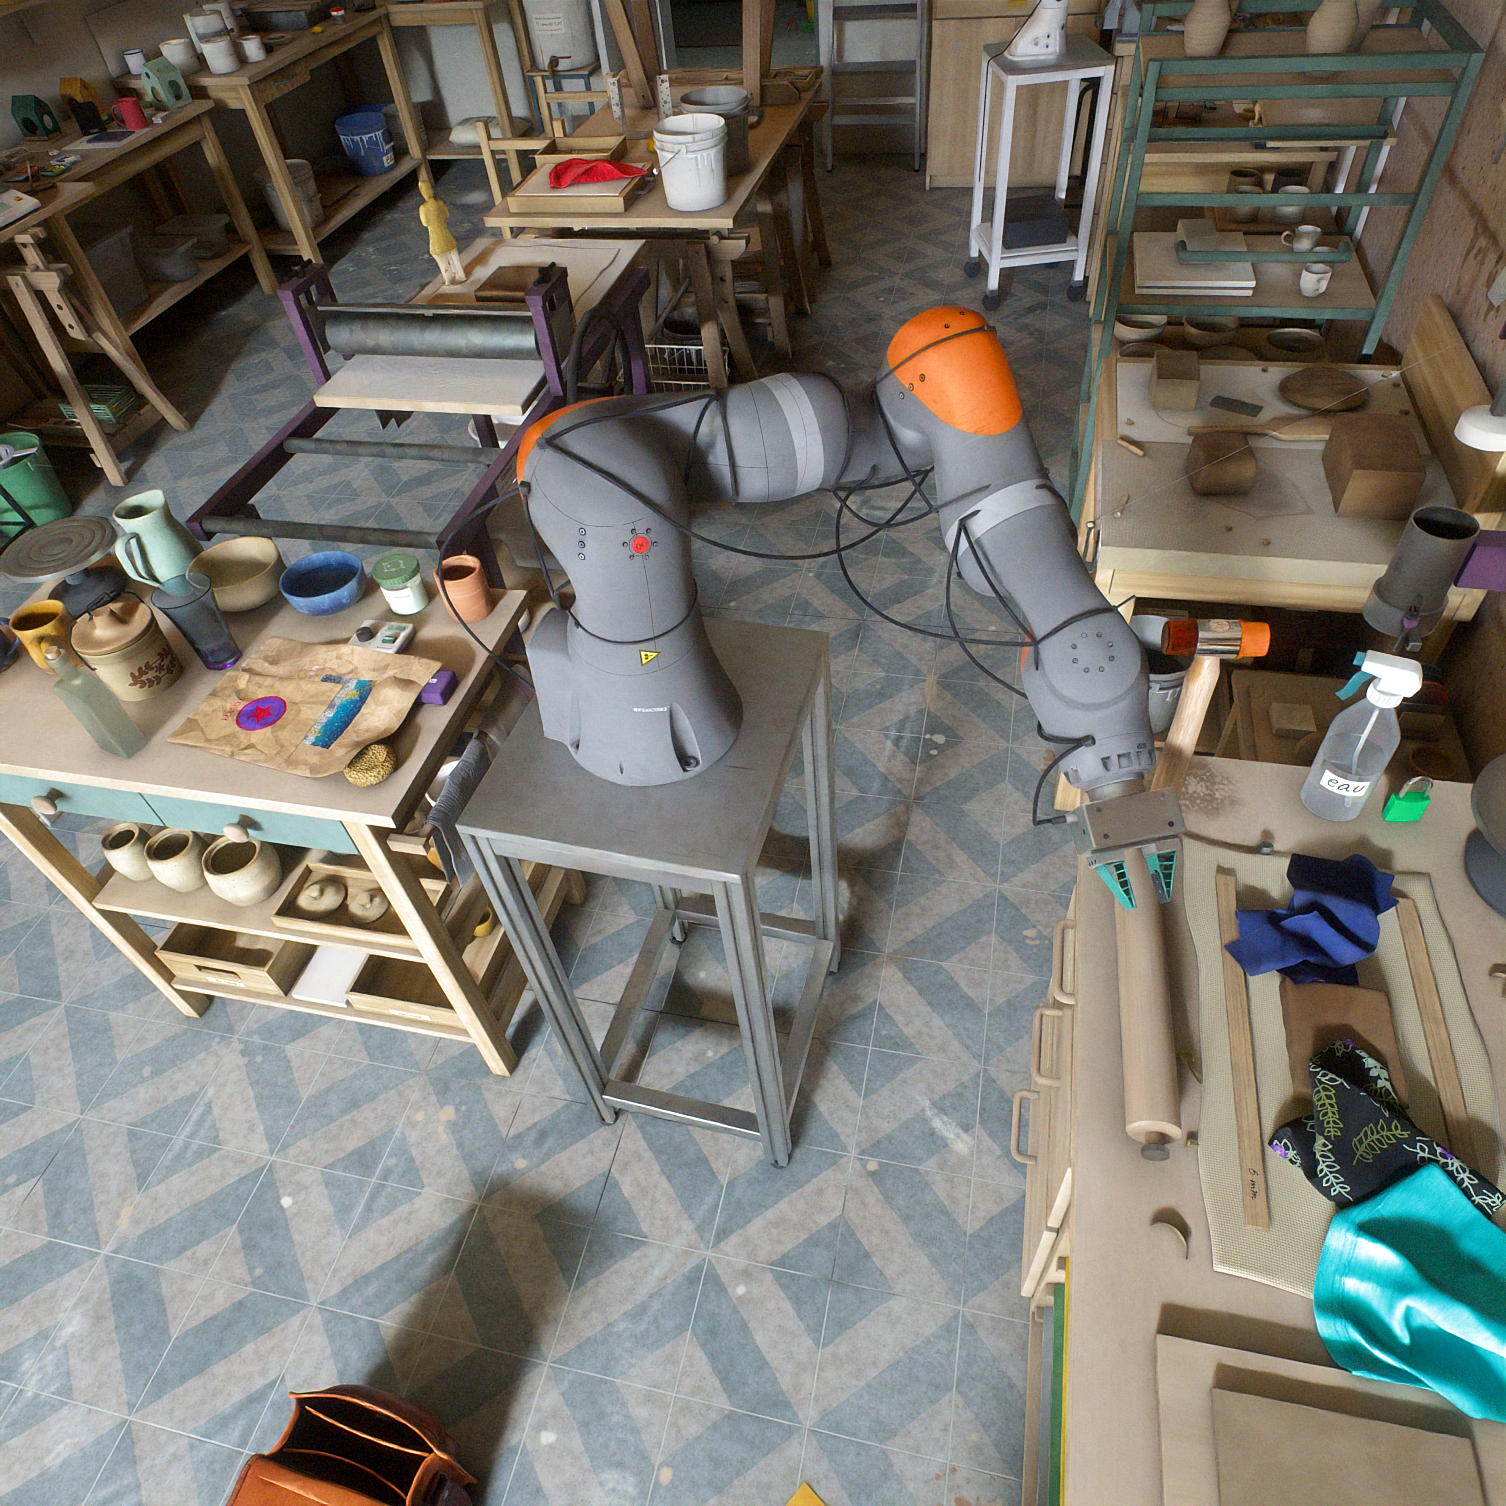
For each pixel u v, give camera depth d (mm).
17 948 2341
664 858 1227
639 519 1045
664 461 1070
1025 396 3723
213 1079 2078
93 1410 1681
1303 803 1259
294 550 3382
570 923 2278
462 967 1780
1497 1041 1035
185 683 1606
